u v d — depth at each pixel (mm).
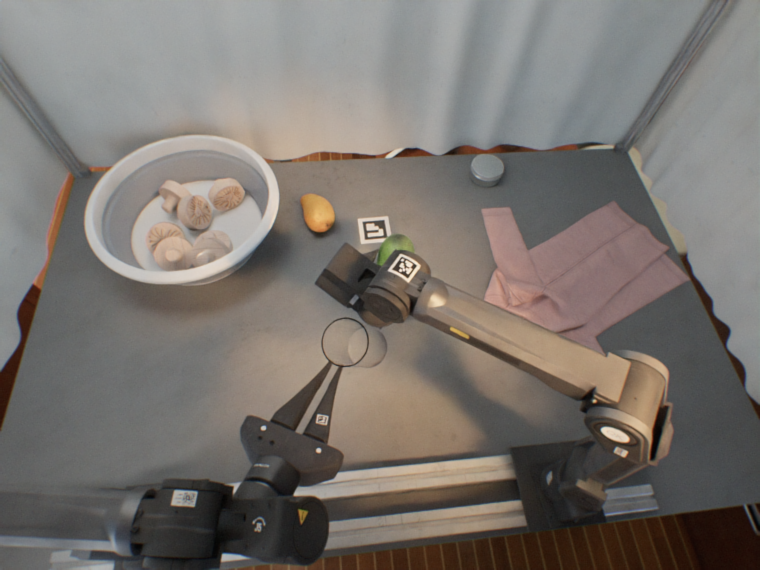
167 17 879
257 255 1068
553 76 1090
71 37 897
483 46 1014
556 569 1518
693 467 876
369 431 883
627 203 1197
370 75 1034
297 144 1185
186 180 1128
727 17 967
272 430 547
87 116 1046
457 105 1125
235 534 433
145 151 1044
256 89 1031
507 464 833
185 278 888
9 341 913
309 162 1217
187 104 1070
